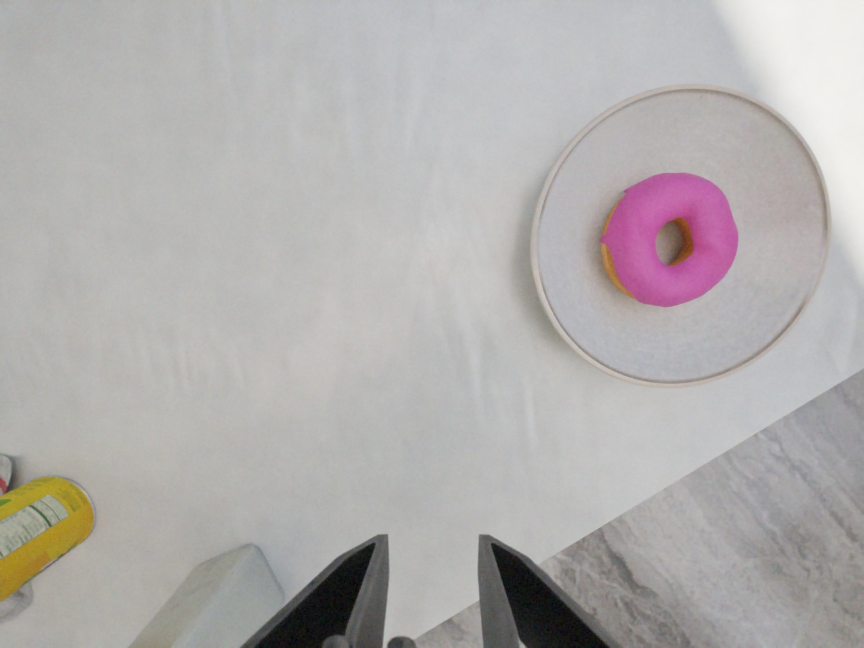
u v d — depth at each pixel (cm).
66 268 32.9
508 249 32.7
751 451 34.9
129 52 30.9
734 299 31.0
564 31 30.7
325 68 31.0
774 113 27.0
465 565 36.2
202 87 31.2
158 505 35.5
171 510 35.5
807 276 28.8
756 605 36.8
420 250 32.7
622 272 28.5
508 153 31.8
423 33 30.7
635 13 30.5
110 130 31.6
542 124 31.5
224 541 35.9
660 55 30.9
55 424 34.6
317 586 8.3
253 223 32.4
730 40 30.7
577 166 28.5
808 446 34.9
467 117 31.4
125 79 31.1
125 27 30.6
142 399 34.3
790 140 27.5
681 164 30.2
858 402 34.4
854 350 33.7
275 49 30.8
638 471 35.1
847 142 31.6
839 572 36.4
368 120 31.5
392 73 31.0
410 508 35.5
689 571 36.4
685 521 35.8
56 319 33.4
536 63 30.9
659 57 30.9
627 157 29.7
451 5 30.4
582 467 35.0
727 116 27.9
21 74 31.1
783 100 31.3
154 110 31.4
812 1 30.4
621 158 29.6
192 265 32.9
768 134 27.8
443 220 32.4
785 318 29.1
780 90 31.2
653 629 37.1
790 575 36.4
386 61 30.9
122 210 32.3
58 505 32.8
